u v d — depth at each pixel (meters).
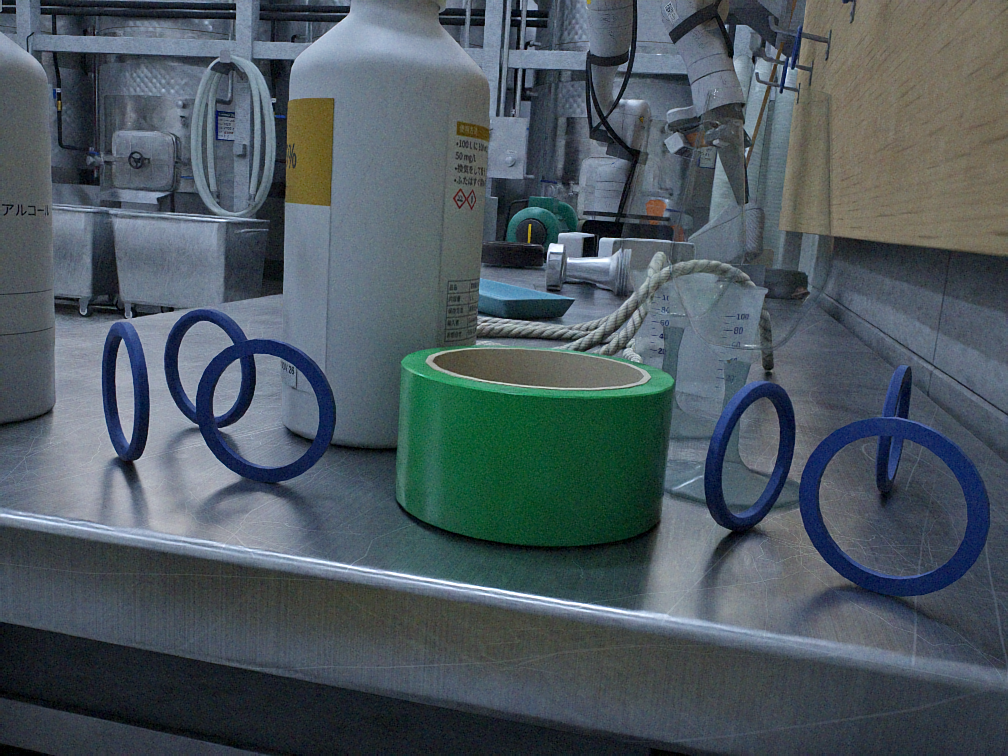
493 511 0.294
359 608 0.270
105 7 7.275
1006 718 0.233
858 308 1.186
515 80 6.618
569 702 0.260
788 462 0.339
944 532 0.341
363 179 0.373
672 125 1.412
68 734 0.430
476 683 0.266
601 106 1.724
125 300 6.402
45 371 0.413
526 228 3.632
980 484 0.257
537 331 0.776
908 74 0.614
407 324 0.387
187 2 7.092
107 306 7.147
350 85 0.368
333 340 0.388
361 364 0.388
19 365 0.397
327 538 0.292
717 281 1.126
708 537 0.317
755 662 0.245
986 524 0.257
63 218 6.308
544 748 0.379
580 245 1.385
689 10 1.356
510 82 7.538
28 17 7.254
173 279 6.239
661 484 0.321
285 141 7.939
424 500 0.308
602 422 0.291
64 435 0.387
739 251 1.372
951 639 0.250
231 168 7.573
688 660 0.250
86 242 6.318
